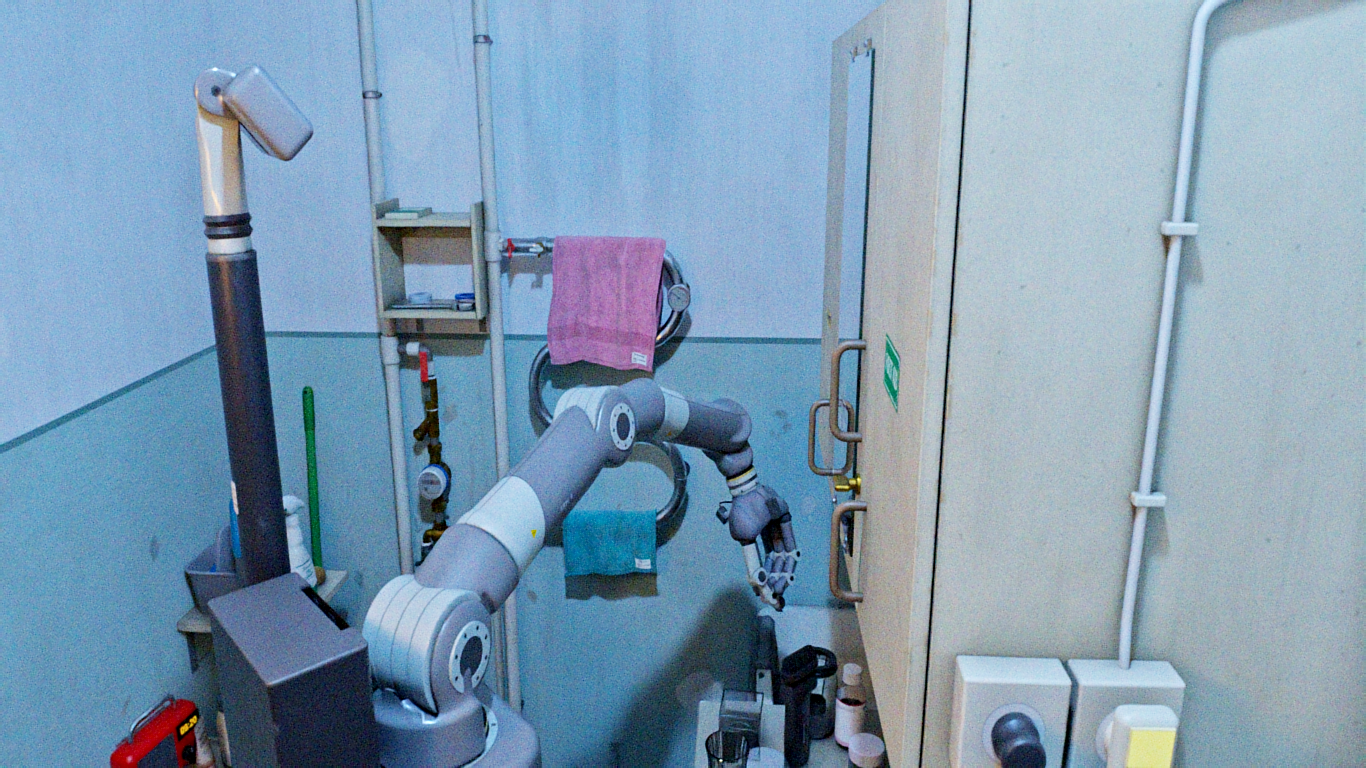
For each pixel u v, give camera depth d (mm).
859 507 992
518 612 2417
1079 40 621
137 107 1865
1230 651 714
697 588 2352
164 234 1971
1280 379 661
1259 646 710
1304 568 692
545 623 2417
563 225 2166
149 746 1736
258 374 980
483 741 1019
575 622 2408
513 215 2172
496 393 2185
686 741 2460
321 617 914
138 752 1711
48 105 1617
